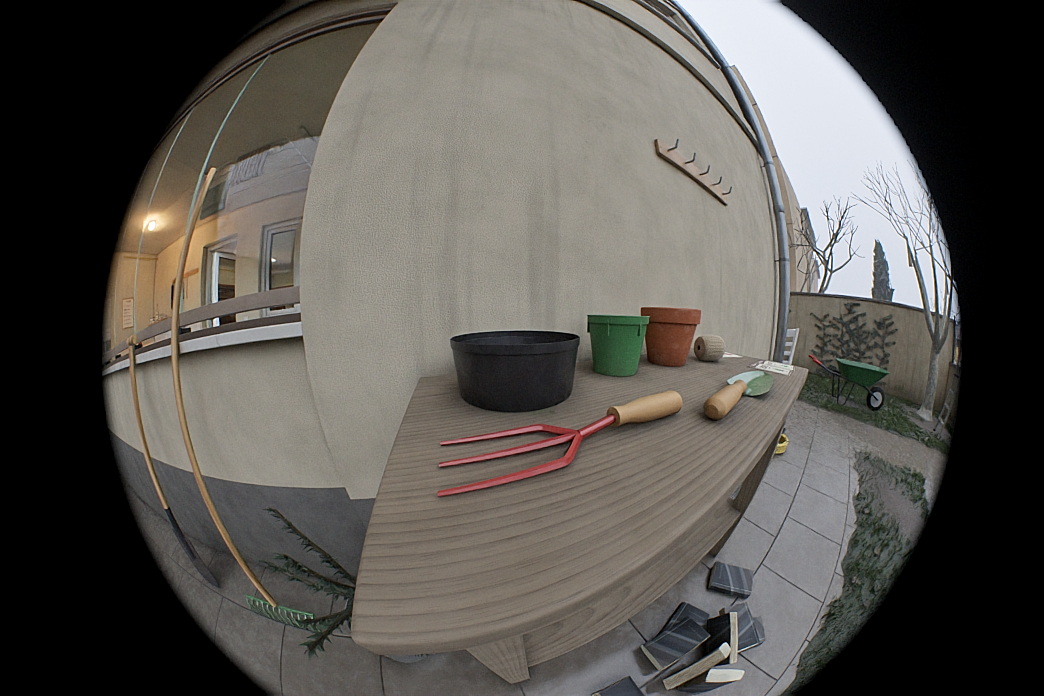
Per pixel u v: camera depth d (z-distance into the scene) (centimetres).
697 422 21.6
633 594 34.6
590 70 41.1
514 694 18.5
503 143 39.6
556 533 10.5
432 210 37.9
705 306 77.8
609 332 39.2
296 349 35.4
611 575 7.6
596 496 13.2
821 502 48.3
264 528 31.6
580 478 15.1
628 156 52.1
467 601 6.4
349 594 26.0
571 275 52.0
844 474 51.8
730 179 78.8
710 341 49.6
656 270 62.9
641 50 44.7
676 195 62.2
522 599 6.7
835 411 121.3
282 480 35.6
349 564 45.3
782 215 103.1
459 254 41.8
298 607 23.2
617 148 50.3
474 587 7.2
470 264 43.0
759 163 103.0
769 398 25.0
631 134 51.1
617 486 13.9
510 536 10.3
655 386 34.7
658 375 41.0
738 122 85.2
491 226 43.0
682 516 10.3
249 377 30.2
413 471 15.2
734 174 80.8
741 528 61.7
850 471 49.7
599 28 35.7
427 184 36.2
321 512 41.0
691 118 61.5
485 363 25.2
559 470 16.1
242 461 29.4
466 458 16.6
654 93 51.6
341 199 30.2
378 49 18.9
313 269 31.0
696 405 26.1
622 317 37.2
